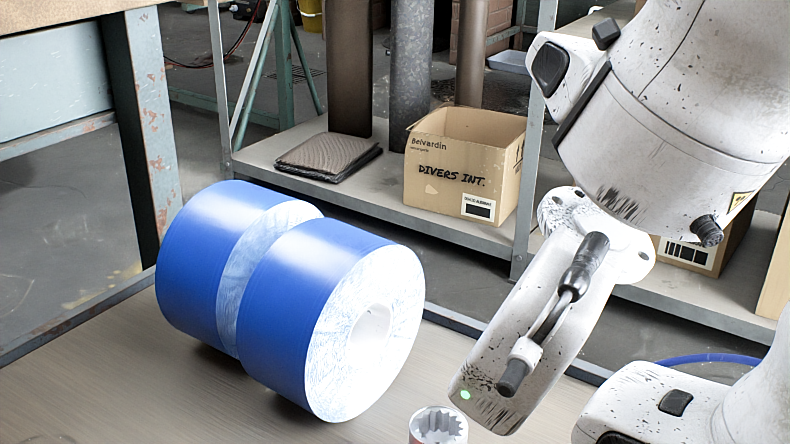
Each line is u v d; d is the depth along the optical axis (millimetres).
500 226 1914
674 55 278
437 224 1920
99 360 621
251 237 559
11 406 570
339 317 504
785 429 251
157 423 556
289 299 499
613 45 308
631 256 357
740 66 264
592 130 309
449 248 2009
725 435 274
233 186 603
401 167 2244
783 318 263
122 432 547
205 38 4009
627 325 1704
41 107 699
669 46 279
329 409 530
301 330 489
